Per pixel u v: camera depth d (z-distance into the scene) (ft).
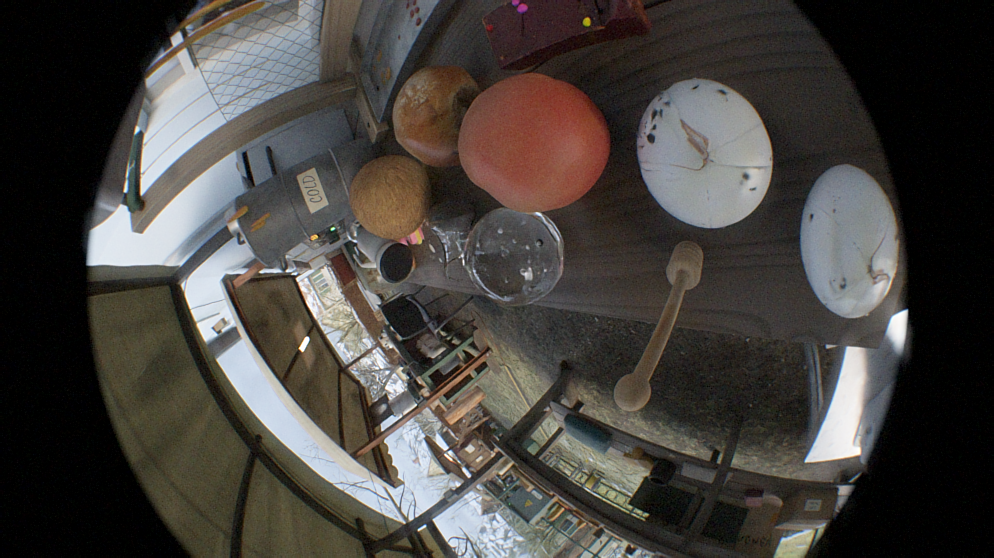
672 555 0.908
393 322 6.360
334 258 5.863
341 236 2.576
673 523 1.965
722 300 0.336
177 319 1.278
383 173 0.727
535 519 7.586
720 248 0.302
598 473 8.610
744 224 0.244
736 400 2.120
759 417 1.736
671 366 3.043
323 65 0.562
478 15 0.326
